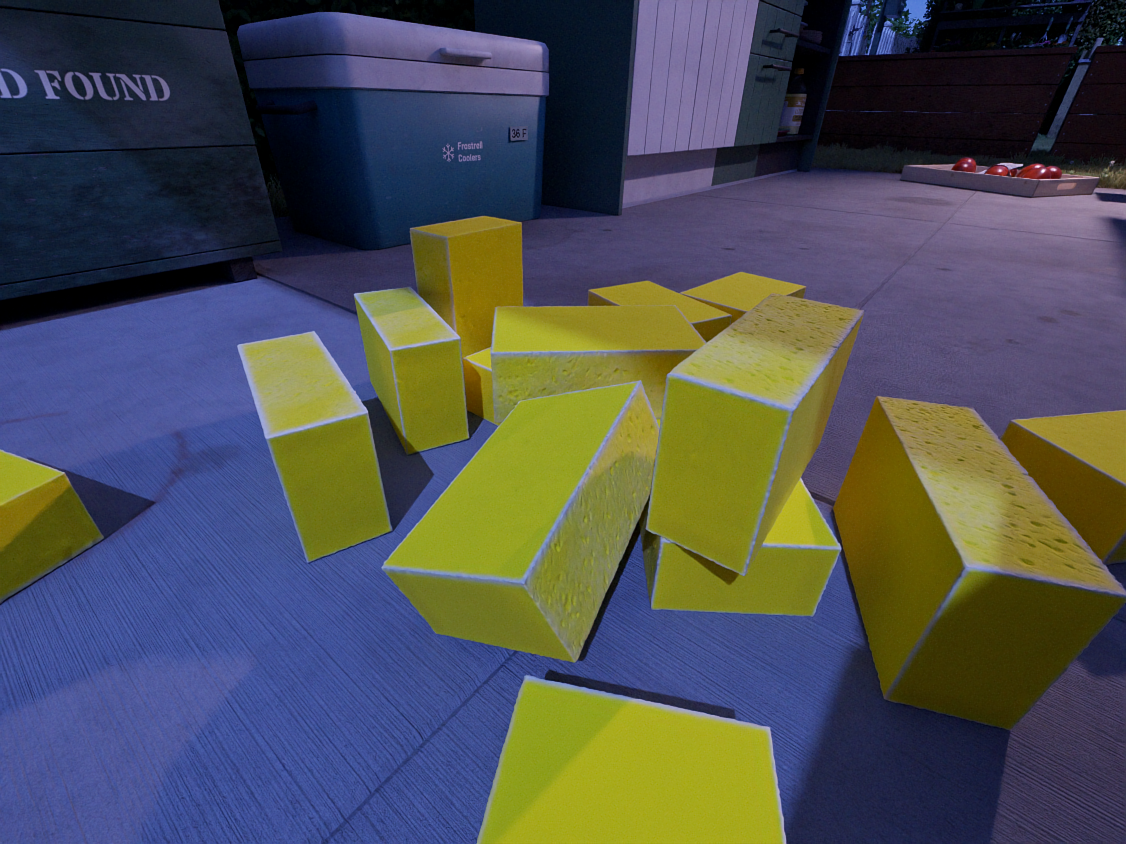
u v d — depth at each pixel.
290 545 0.362
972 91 3.174
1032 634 0.227
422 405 0.440
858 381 0.597
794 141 2.546
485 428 0.498
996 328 0.751
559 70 1.438
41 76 0.633
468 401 0.518
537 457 0.303
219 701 0.267
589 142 1.467
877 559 0.308
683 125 1.603
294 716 0.261
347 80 0.928
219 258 0.847
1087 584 0.212
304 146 1.071
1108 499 0.348
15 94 0.623
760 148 2.263
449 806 0.229
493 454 0.331
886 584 0.291
